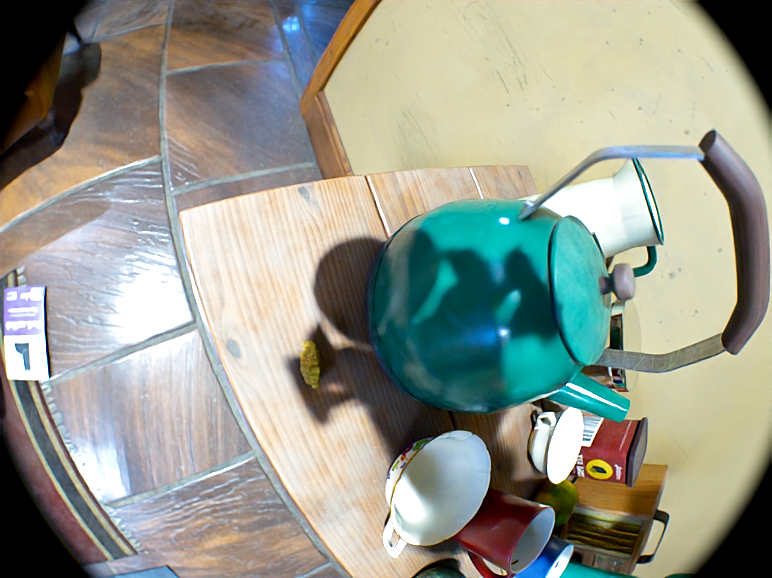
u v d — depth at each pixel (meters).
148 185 0.714
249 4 0.947
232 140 0.887
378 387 0.244
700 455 0.275
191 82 0.802
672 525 0.299
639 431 0.302
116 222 0.646
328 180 0.249
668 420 0.345
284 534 0.759
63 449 0.402
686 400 0.313
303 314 0.220
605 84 0.301
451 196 0.327
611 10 0.220
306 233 0.231
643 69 0.239
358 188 0.263
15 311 0.354
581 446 0.359
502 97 0.455
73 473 0.398
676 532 0.283
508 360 0.155
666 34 0.173
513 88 0.430
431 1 0.457
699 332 0.287
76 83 0.484
